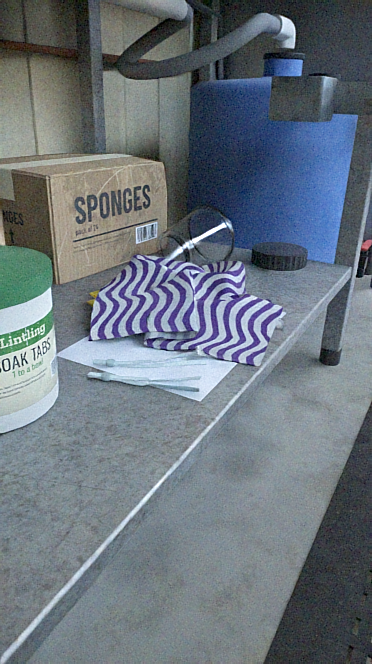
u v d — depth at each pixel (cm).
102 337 53.5
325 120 69.7
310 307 64.2
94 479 34.3
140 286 60.7
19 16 82.2
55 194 63.9
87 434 38.8
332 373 87.6
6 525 30.4
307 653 42.4
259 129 88.7
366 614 45.7
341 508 58.0
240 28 81.4
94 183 68.8
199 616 45.7
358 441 69.8
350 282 82.4
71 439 38.2
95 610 46.0
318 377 86.2
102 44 100.5
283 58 95.7
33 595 26.2
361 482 61.9
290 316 61.3
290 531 55.1
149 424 40.2
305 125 87.5
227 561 51.3
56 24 89.2
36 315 37.0
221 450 67.5
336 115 88.2
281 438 70.3
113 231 74.5
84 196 67.9
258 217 95.1
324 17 118.3
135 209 77.3
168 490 35.6
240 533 54.6
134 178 75.4
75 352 51.2
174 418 41.1
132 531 32.0
